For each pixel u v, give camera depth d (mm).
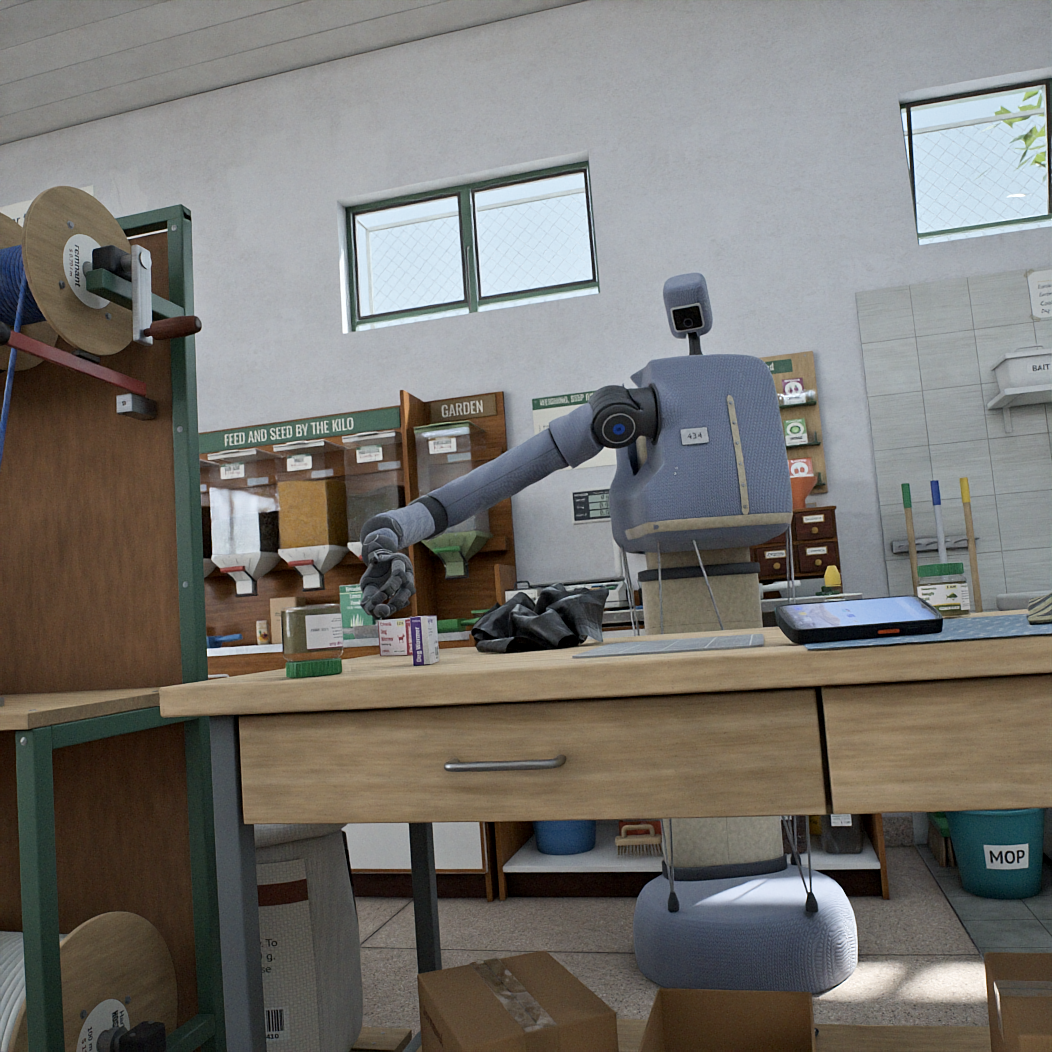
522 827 3190
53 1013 1068
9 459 1571
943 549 3060
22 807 1084
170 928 1426
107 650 1492
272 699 1039
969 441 3215
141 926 1350
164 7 3546
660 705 956
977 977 2058
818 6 3475
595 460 3557
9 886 1507
